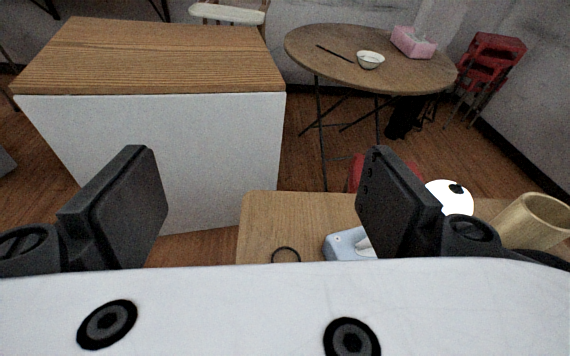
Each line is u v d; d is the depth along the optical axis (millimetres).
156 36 1073
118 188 71
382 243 87
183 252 1275
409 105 1892
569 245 1561
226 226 1398
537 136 1931
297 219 565
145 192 86
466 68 2010
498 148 2206
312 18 2066
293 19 2060
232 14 1554
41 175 1508
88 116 801
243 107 905
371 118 2330
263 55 1061
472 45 2070
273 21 2057
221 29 1215
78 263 59
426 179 1839
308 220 566
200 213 1266
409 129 2218
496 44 1851
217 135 963
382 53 1340
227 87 860
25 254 52
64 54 877
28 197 1399
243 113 923
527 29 2026
